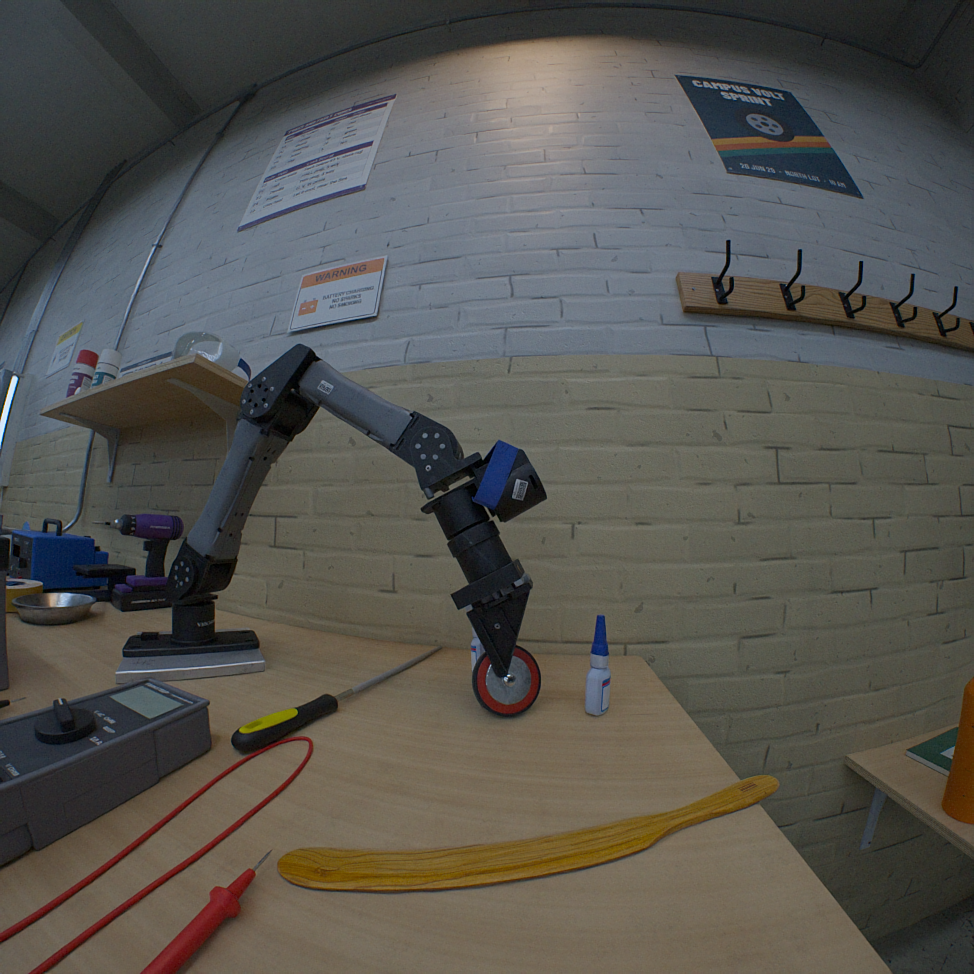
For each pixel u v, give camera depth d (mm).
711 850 139
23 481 962
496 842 161
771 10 728
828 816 395
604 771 234
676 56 732
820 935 67
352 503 637
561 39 824
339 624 606
